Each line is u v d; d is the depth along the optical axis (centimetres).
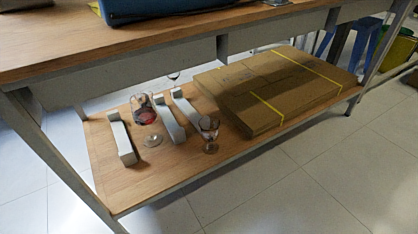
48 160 46.4
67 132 135.0
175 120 100.5
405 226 86.8
